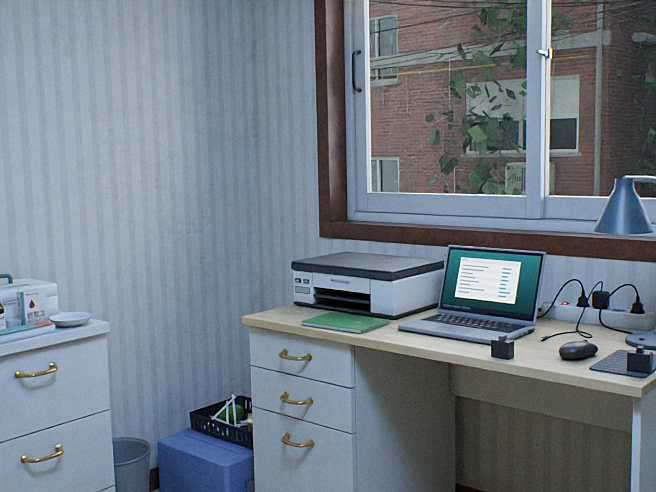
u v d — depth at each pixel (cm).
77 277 259.9
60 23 249.6
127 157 271.6
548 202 252.7
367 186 295.5
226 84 303.4
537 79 247.0
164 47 280.4
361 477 224.3
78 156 257.3
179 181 289.2
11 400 200.1
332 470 226.0
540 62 245.7
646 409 169.6
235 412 288.9
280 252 313.1
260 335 239.6
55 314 224.5
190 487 267.2
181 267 292.5
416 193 282.1
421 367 244.2
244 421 285.7
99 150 263.1
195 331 299.5
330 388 223.1
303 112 297.3
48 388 207.7
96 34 259.5
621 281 225.5
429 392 248.5
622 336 206.0
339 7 289.7
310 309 249.4
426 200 278.8
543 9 244.2
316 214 298.5
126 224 273.0
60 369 210.1
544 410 236.2
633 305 214.8
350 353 217.0
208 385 306.2
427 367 246.7
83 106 257.6
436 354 195.9
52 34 247.7
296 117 299.9
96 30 259.4
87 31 256.9
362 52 289.9
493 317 221.1
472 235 254.7
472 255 229.4
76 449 215.3
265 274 320.0
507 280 220.7
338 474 224.7
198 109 293.8
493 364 185.7
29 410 204.0
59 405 210.5
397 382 234.8
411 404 241.2
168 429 292.7
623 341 200.9
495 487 260.2
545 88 249.2
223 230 307.0
